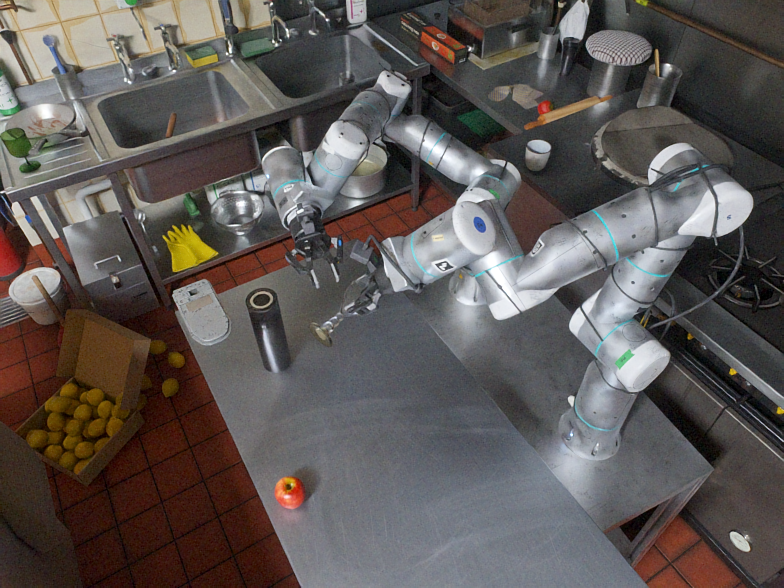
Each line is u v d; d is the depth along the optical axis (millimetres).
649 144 2247
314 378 1571
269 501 1348
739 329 1656
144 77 2710
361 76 3110
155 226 3046
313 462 1410
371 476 1385
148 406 2558
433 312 1900
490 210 1081
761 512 1728
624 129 2301
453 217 995
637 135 2278
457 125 3001
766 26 2119
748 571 1872
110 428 2382
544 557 1261
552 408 1659
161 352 2724
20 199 2189
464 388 1545
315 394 1538
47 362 2722
